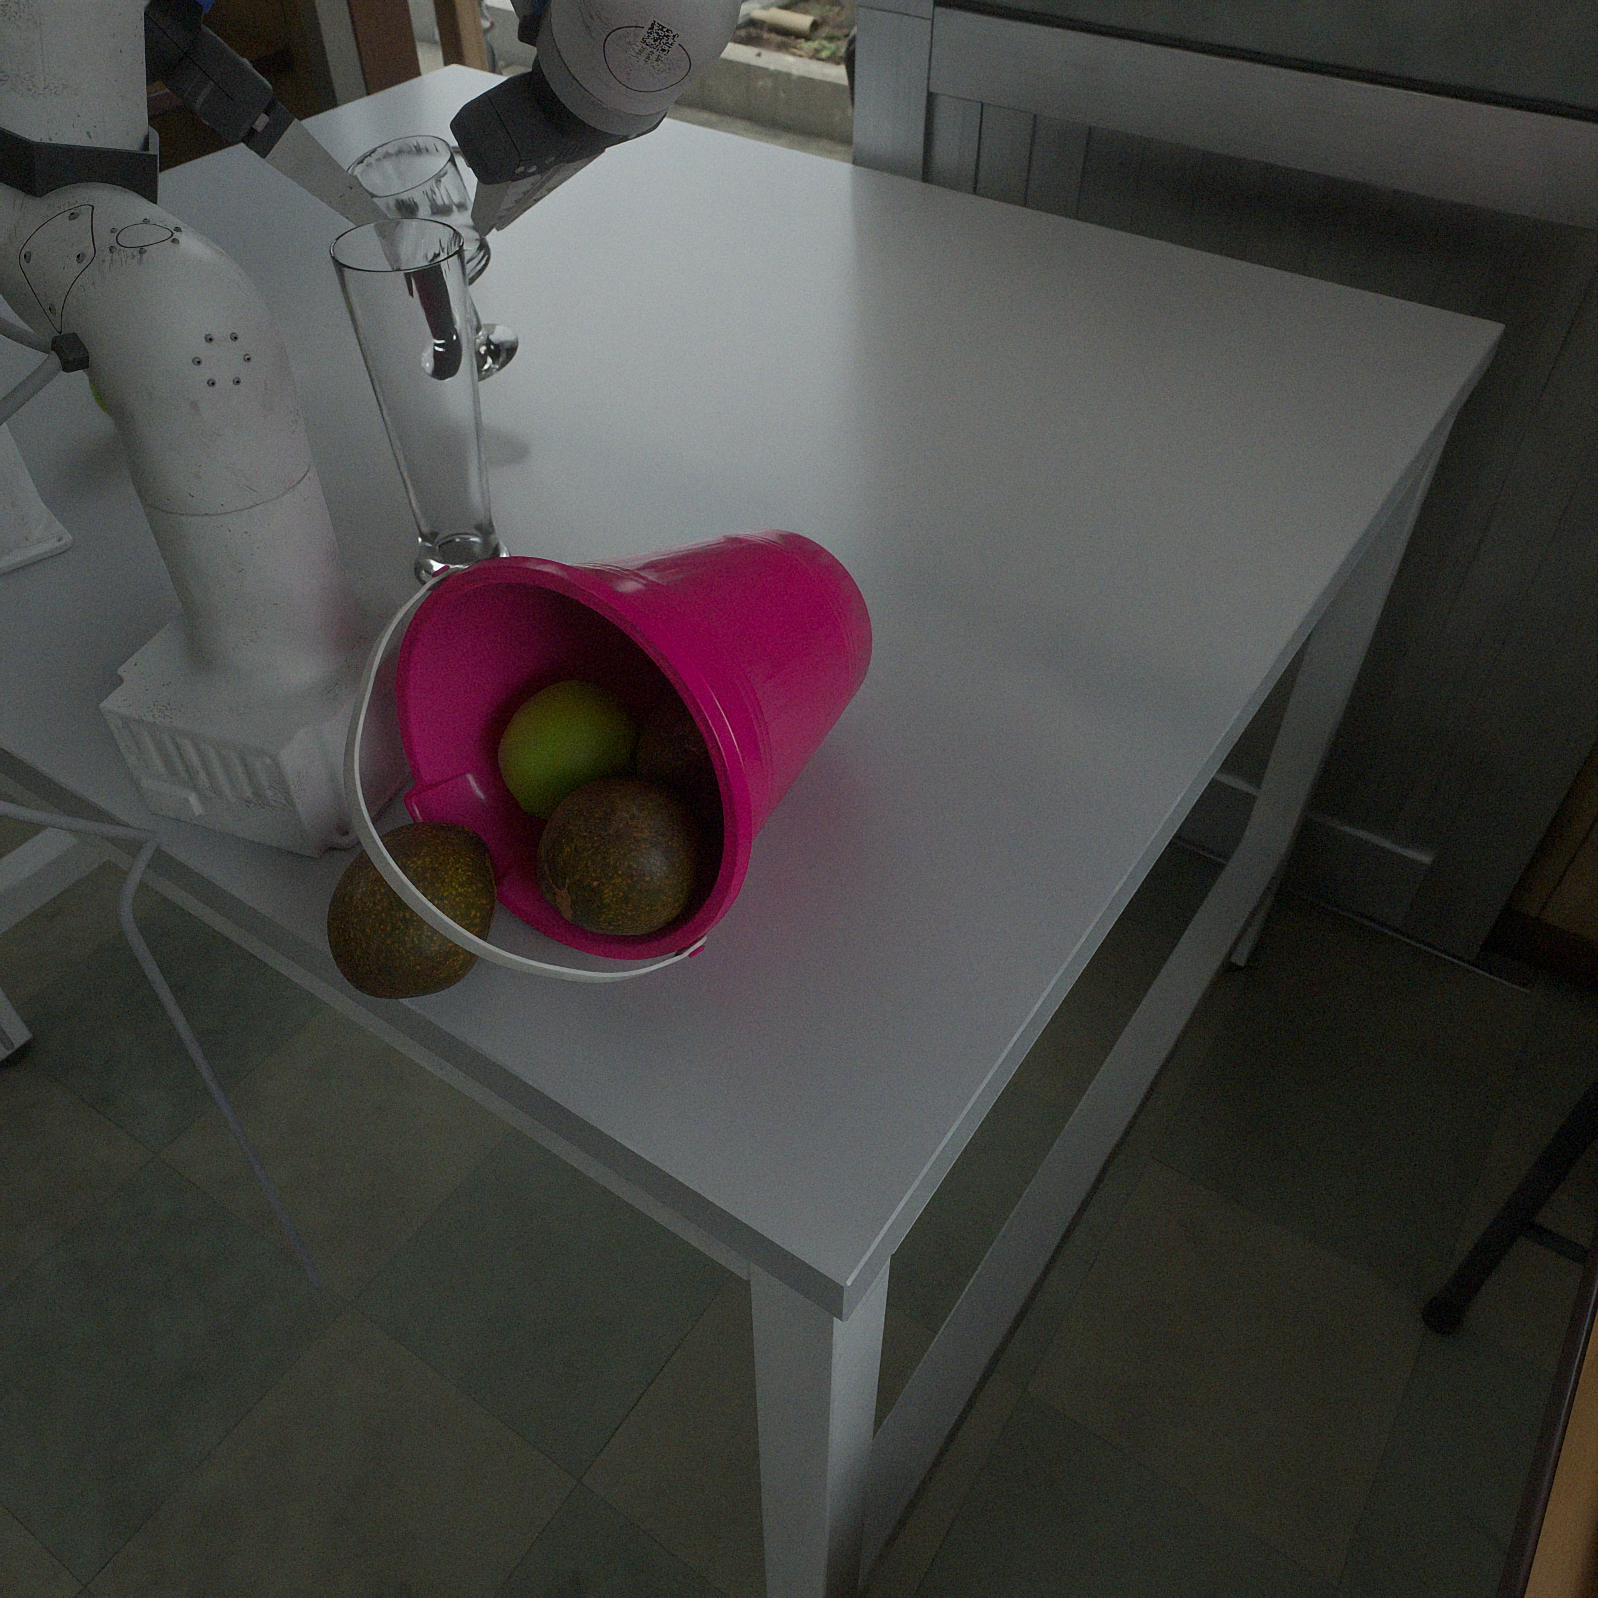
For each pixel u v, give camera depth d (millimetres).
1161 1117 1533
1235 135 1273
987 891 684
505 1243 1425
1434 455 1168
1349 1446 1282
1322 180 1261
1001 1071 623
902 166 1481
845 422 1017
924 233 1262
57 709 784
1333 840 1692
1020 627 839
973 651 822
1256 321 1133
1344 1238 1430
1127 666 812
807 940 662
